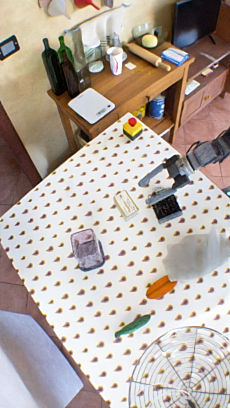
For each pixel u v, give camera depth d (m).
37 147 1.568
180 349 0.706
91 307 0.790
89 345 0.737
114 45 1.274
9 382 0.689
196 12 1.415
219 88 2.067
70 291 0.819
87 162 1.042
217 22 1.739
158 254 0.848
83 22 1.163
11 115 1.258
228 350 0.684
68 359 1.417
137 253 0.857
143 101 1.337
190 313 0.751
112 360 0.711
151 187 0.964
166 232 0.880
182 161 0.766
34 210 0.966
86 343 0.740
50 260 0.872
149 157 1.026
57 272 0.851
